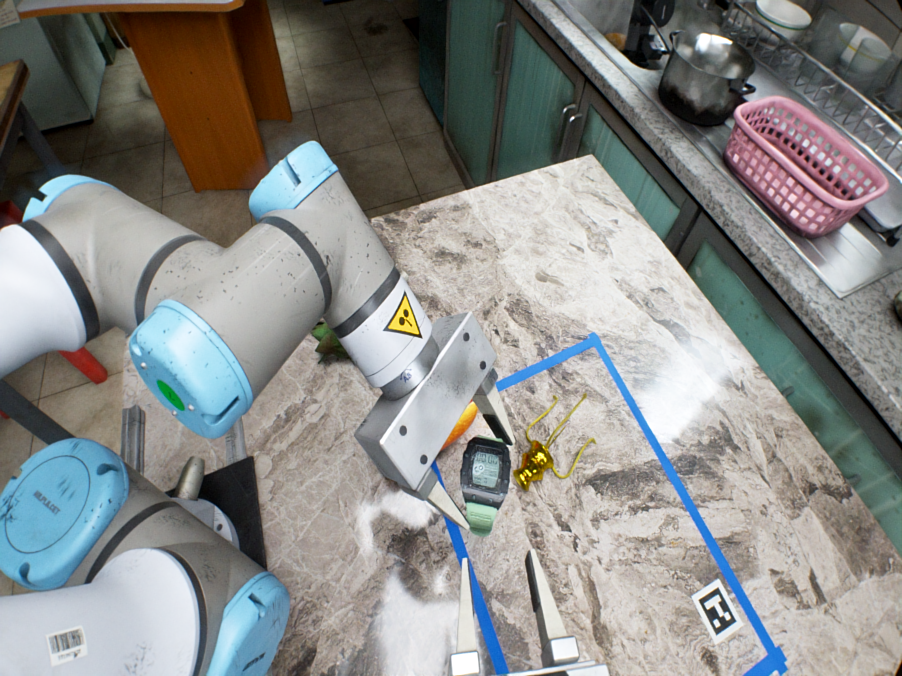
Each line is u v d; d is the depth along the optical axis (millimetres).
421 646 455
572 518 531
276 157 2098
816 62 743
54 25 1907
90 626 195
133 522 298
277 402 592
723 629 474
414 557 500
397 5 3050
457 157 1995
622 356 659
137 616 221
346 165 2088
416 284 712
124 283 217
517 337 667
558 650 270
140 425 556
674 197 847
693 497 551
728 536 527
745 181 751
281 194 252
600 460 572
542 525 526
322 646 450
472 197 830
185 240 229
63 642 179
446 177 2076
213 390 195
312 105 2344
